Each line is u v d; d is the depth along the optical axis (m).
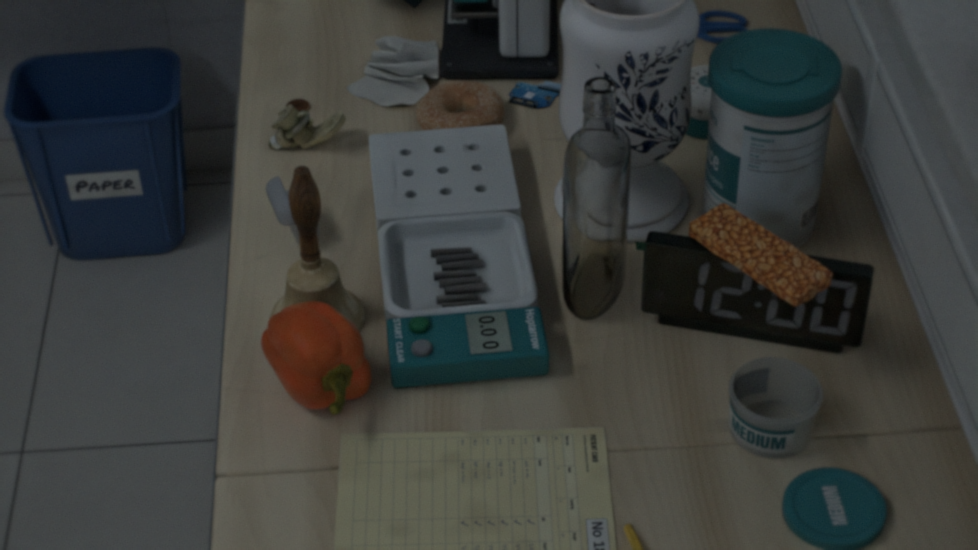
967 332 1.242
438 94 1.688
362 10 1.857
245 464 1.355
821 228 1.565
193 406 2.508
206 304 2.677
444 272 1.501
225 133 2.894
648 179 1.555
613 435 1.373
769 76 1.447
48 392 2.534
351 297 1.479
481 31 1.785
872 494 1.309
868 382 1.413
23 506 2.366
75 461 2.428
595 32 1.428
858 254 1.536
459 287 1.486
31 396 2.529
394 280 1.504
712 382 1.416
